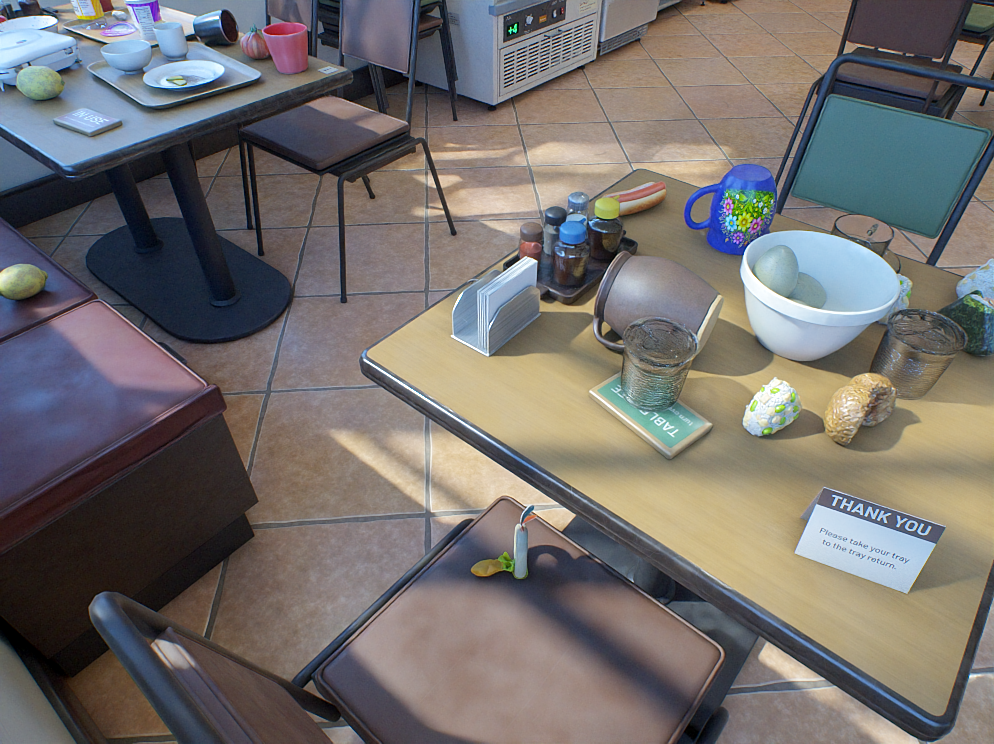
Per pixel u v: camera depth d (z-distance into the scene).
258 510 1.567
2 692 0.873
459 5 3.083
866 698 0.582
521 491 1.609
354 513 1.561
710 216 1.075
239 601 1.397
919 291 1.002
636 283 0.831
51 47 1.633
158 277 2.226
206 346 2.003
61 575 1.156
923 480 0.739
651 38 4.229
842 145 1.390
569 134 3.143
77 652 1.260
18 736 0.786
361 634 0.871
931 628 0.613
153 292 2.163
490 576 0.924
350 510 1.568
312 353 1.981
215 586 1.423
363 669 0.831
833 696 1.259
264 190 2.727
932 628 0.613
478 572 0.912
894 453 0.767
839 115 1.373
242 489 1.415
